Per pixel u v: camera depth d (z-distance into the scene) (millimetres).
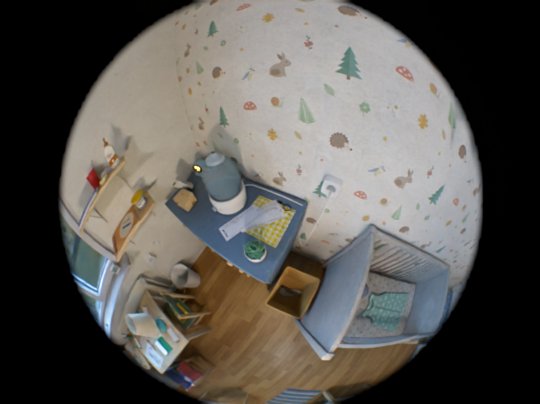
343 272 622
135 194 445
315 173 543
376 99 208
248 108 454
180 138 684
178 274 993
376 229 515
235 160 748
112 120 175
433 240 291
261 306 978
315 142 440
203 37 169
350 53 135
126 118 261
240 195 598
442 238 226
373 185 417
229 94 427
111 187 316
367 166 385
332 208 634
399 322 335
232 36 181
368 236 519
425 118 117
